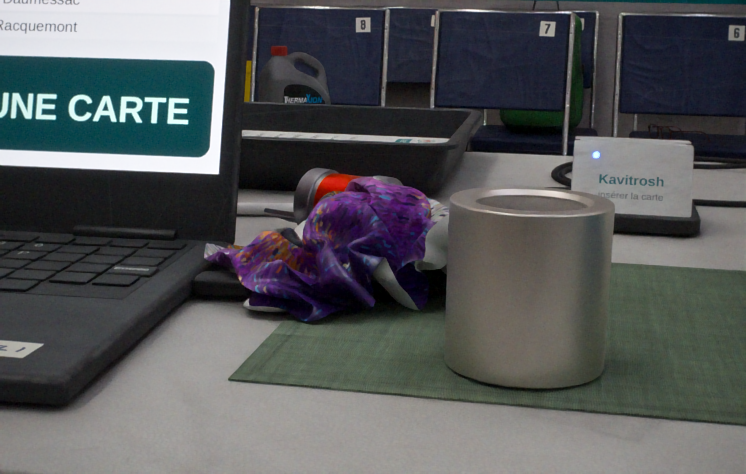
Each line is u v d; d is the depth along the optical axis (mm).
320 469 320
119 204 571
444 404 373
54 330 407
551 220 370
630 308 492
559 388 388
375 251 483
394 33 3890
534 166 924
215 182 565
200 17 571
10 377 360
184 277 490
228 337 442
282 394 380
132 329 419
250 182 780
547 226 370
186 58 571
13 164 580
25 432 342
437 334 448
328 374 398
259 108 1014
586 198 405
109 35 577
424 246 481
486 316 383
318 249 477
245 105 1016
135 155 571
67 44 580
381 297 492
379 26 3020
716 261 591
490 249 378
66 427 347
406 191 506
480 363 388
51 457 324
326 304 470
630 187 662
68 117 577
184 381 391
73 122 577
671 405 374
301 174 770
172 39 573
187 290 486
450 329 401
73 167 575
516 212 374
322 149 759
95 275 483
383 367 407
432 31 3872
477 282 383
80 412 360
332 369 403
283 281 484
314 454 330
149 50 574
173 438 340
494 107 2987
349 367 406
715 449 339
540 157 979
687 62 2924
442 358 418
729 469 325
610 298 509
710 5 3777
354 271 474
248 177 779
